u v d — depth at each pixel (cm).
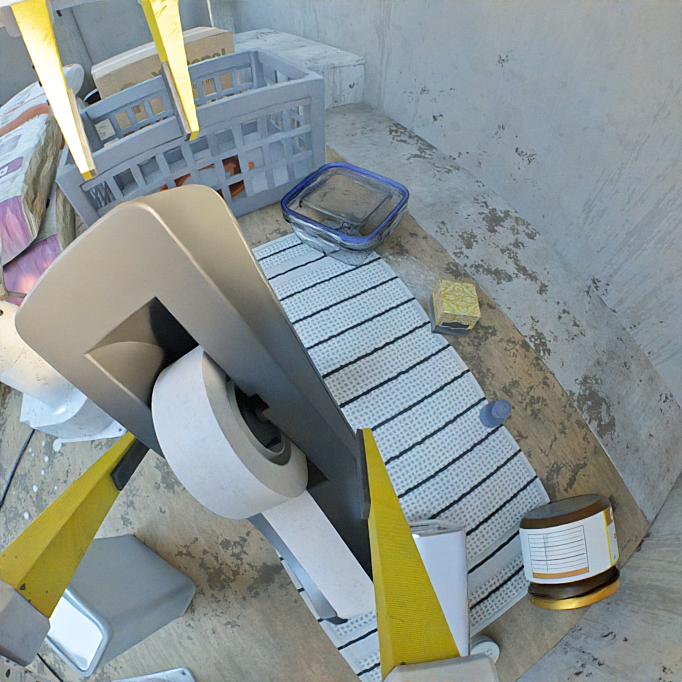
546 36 29.7
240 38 82.0
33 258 41.0
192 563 29.5
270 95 36.4
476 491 33.9
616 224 39.1
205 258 6.7
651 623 16.7
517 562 29.6
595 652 18.7
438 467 35.3
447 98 54.8
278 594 28.6
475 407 38.6
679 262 31.5
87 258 5.3
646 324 40.9
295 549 9.8
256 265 9.7
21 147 39.3
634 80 23.7
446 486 34.3
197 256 6.4
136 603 18.2
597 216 41.7
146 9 6.7
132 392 7.6
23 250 39.9
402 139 66.9
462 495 33.7
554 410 38.6
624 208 36.5
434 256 49.8
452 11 38.5
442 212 54.9
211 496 7.3
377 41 58.4
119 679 20.6
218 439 7.0
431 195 57.0
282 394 8.8
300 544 9.8
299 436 9.7
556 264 50.7
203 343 7.4
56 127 52.2
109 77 46.5
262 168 46.5
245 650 24.9
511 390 40.0
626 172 32.8
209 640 25.1
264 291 9.3
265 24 91.0
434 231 52.4
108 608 15.3
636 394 39.4
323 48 69.5
